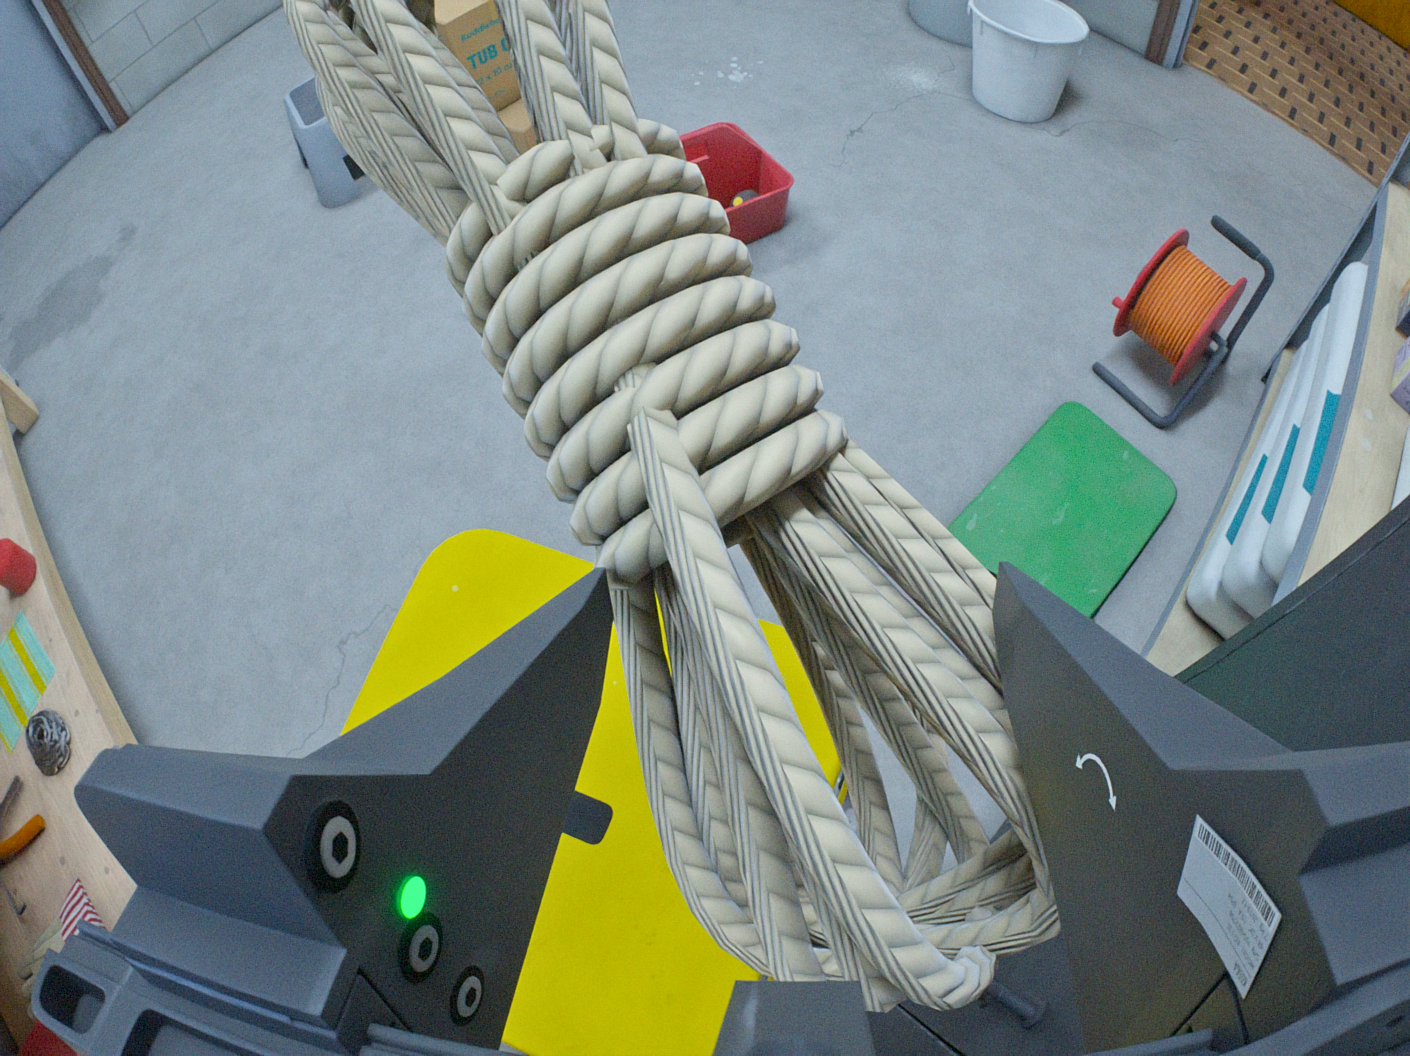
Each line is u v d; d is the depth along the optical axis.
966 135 1.553
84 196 1.962
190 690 1.146
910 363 1.288
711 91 1.681
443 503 1.251
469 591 0.460
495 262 0.121
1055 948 0.439
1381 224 0.713
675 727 0.150
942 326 1.318
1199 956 0.057
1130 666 0.086
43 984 0.057
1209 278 1.035
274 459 1.329
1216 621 0.905
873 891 0.098
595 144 0.118
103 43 1.873
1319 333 0.923
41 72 1.790
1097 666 0.087
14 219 2.045
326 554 1.231
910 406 1.252
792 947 0.117
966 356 1.287
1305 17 1.963
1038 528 1.112
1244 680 0.442
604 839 0.393
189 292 1.588
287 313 1.495
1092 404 1.227
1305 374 0.900
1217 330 1.143
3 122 1.777
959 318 1.323
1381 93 1.729
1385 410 0.582
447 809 0.079
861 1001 0.051
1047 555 1.093
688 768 0.148
